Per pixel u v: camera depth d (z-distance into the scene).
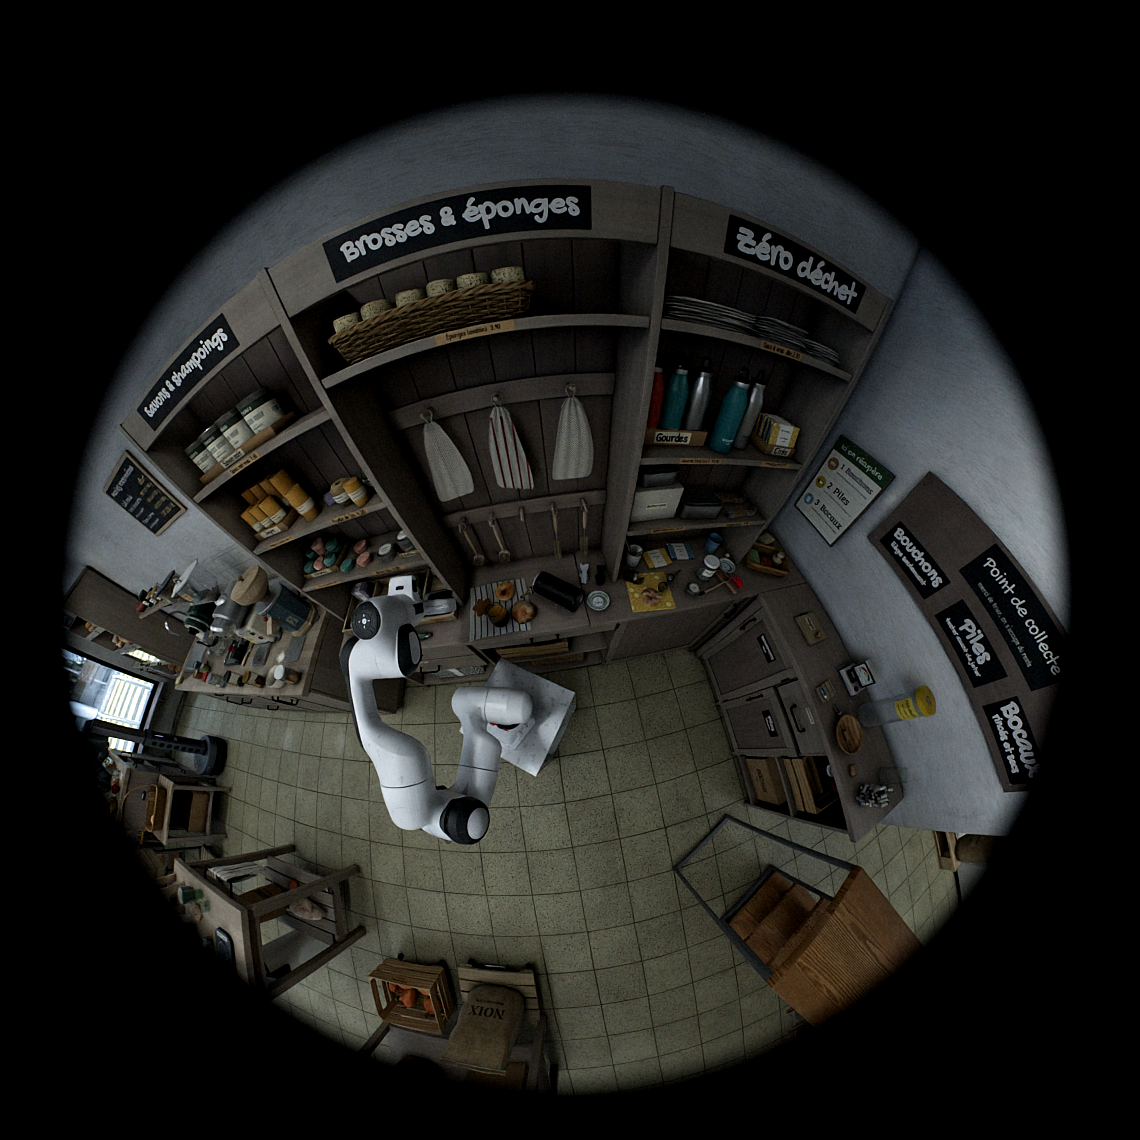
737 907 0.747
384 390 0.474
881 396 0.433
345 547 0.832
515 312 0.312
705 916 0.766
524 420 0.645
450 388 0.523
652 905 0.861
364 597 1.064
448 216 0.139
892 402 0.404
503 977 0.558
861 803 0.451
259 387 0.317
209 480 0.334
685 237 0.182
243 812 0.927
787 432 0.572
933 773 0.326
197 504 0.325
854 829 0.417
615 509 0.837
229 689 0.781
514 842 1.133
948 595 0.354
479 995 0.435
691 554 1.147
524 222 0.166
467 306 0.281
